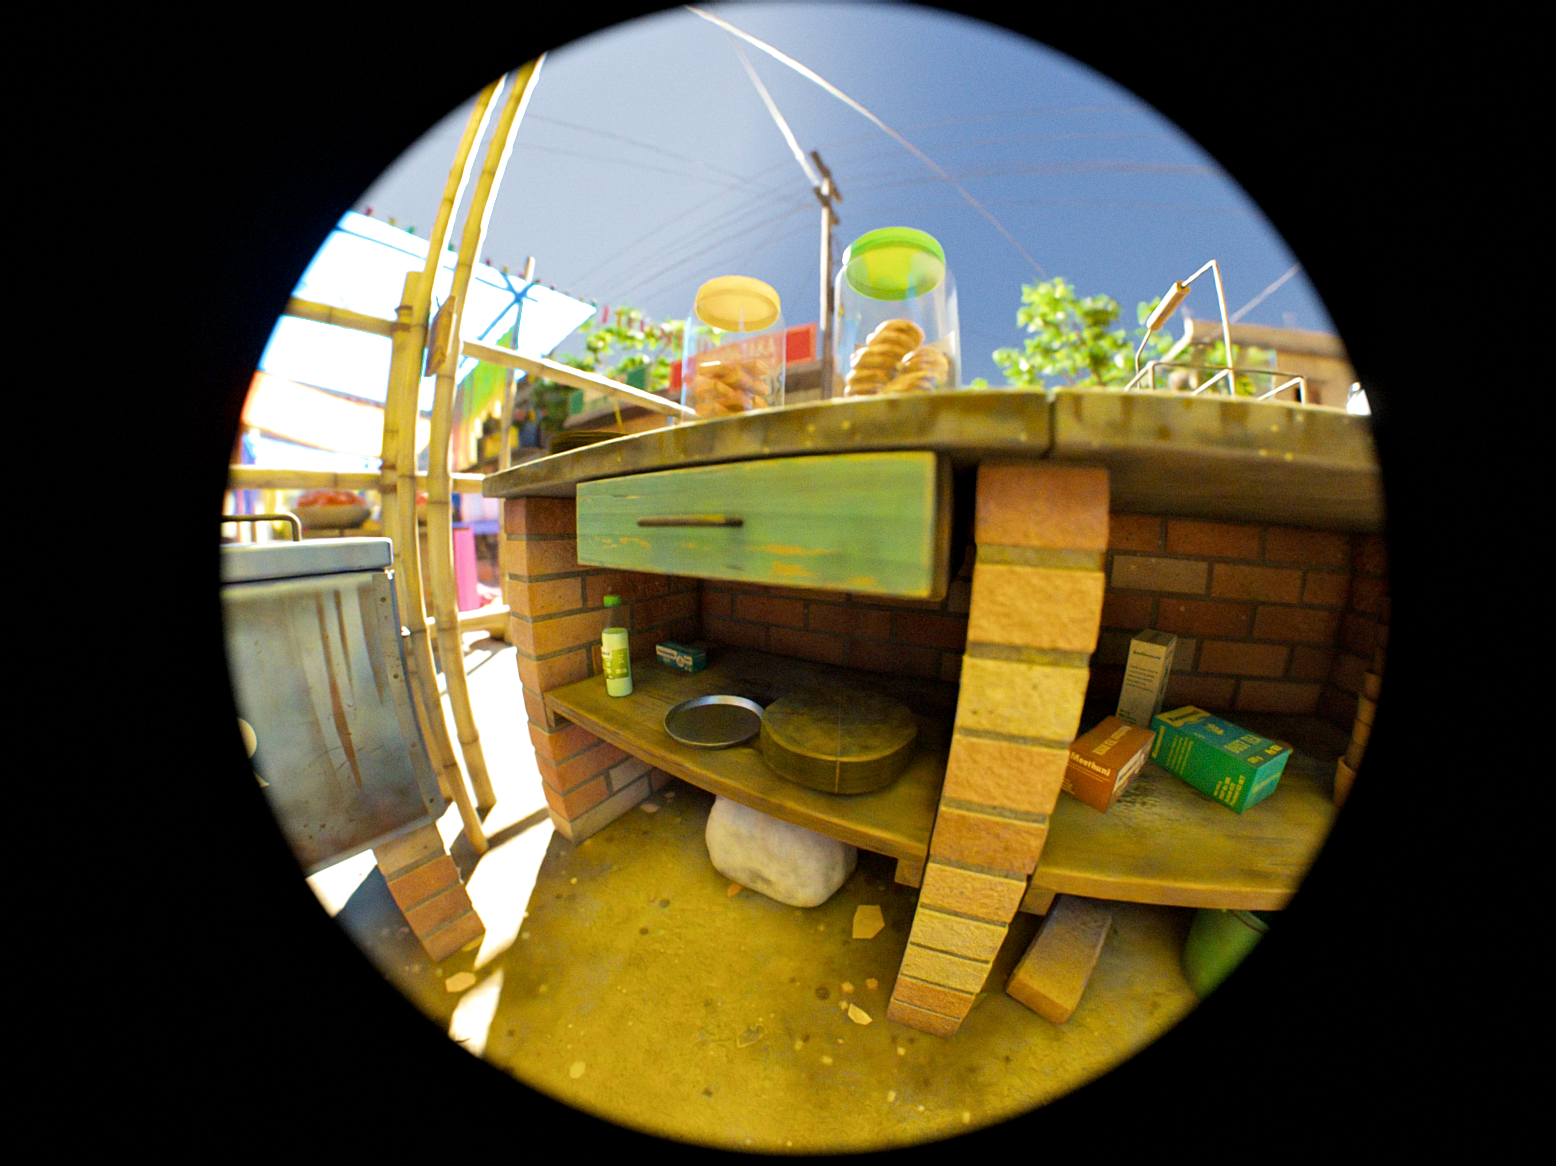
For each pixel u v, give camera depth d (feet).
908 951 1.169
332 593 0.971
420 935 1.111
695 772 1.555
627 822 2.674
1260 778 0.914
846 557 0.982
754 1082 0.967
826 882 1.979
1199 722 1.308
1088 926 1.460
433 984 1.026
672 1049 1.076
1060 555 0.883
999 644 0.974
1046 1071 0.882
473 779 2.412
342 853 0.876
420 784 1.250
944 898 1.089
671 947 1.649
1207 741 1.150
